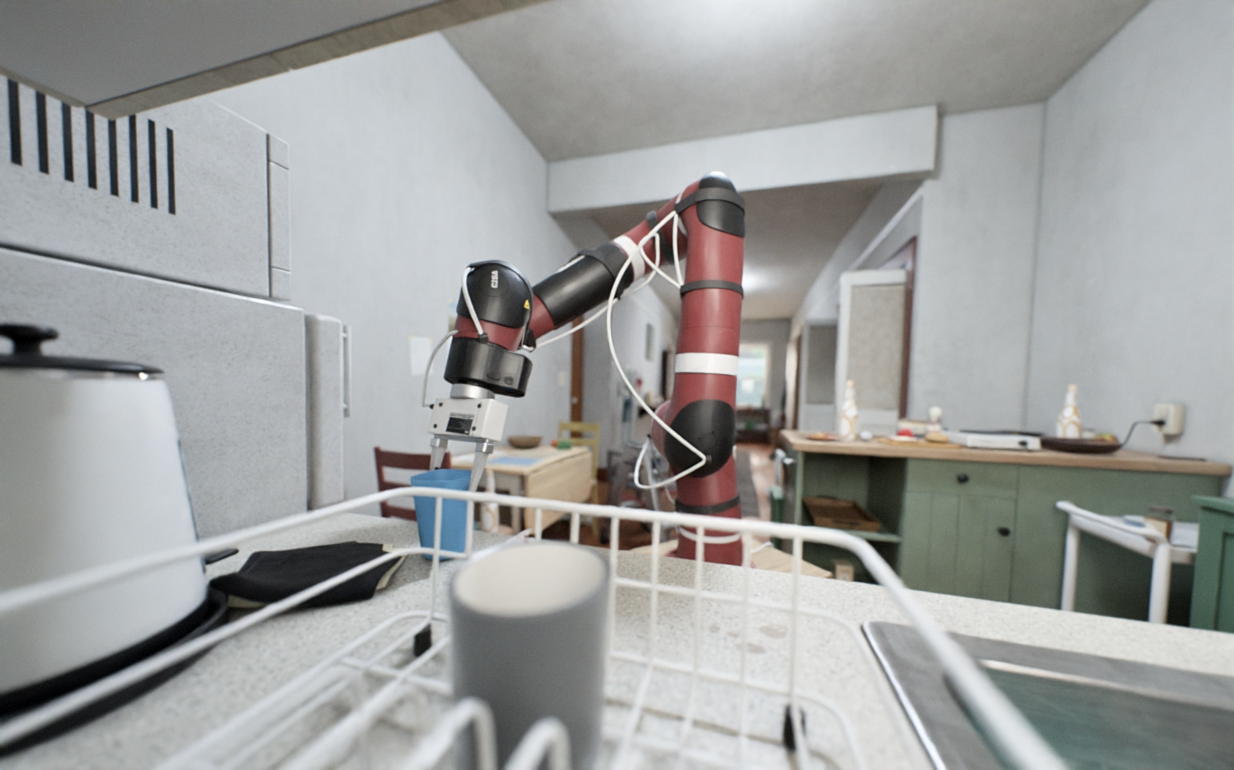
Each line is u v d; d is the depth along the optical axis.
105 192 0.449
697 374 0.616
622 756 0.196
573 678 0.167
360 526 0.571
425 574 0.429
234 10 0.272
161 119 0.490
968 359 2.438
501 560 0.221
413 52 1.789
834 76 2.150
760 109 2.412
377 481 1.529
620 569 0.452
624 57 2.059
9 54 0.313
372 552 0.444
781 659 0.304
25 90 0.397
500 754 0.160
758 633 0.337
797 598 0.240
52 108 0.413
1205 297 1.467
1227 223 1.408
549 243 3.099
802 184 2.561
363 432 1.615
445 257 2.024
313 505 0.648
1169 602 1.448
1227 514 1.027
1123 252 1.790
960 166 2.413
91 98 0.360
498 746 0.160
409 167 1.790
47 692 0.226
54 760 0.210
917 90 2.235
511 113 2.497
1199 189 1.499
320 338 0.641
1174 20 1.609
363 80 1.563
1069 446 1.548
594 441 2.952
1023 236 2.341
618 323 4.904
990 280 2.393
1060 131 2.176
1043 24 1.826
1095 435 1.898
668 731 0.237
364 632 0.326
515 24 1.887
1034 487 1.545
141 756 0.214
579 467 2.376
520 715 0.159
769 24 1.857
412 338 1.837
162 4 0.269
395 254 1.734
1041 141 2.302
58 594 0.155
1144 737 0.277
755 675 0.286
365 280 1.600
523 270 2.746
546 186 3.021
